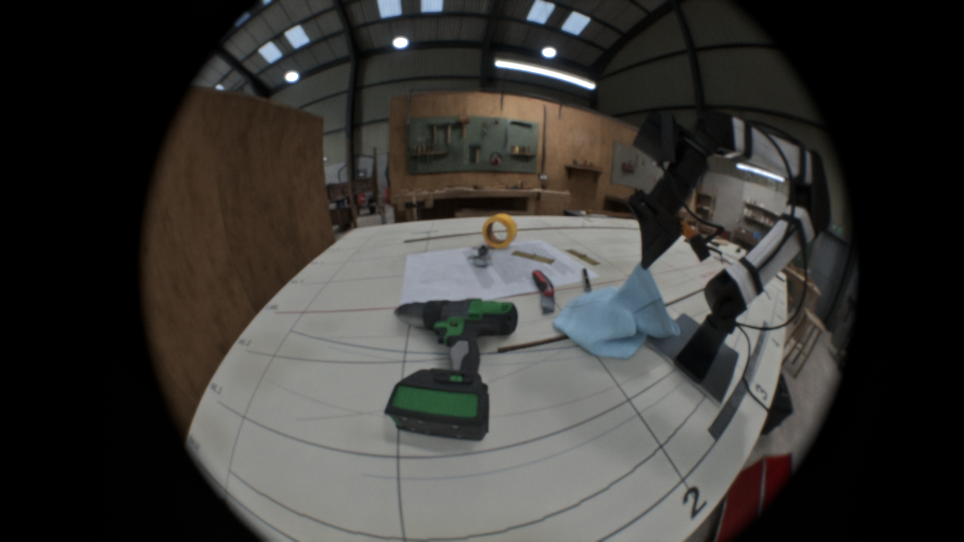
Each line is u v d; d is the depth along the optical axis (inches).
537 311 15.83
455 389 7.11
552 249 28.29
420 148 98.73
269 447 2.92
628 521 2.46
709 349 8.51
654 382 8.85
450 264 23.14
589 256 26.63
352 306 15.15
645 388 8.64
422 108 88.36
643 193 9.04
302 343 10.25
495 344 12.64
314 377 8.19
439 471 5.45
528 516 3.72
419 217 110.08
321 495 2.51
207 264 17.44
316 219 90.05
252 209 38.78
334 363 9.59
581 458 5.89
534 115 103.70
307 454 3.99
